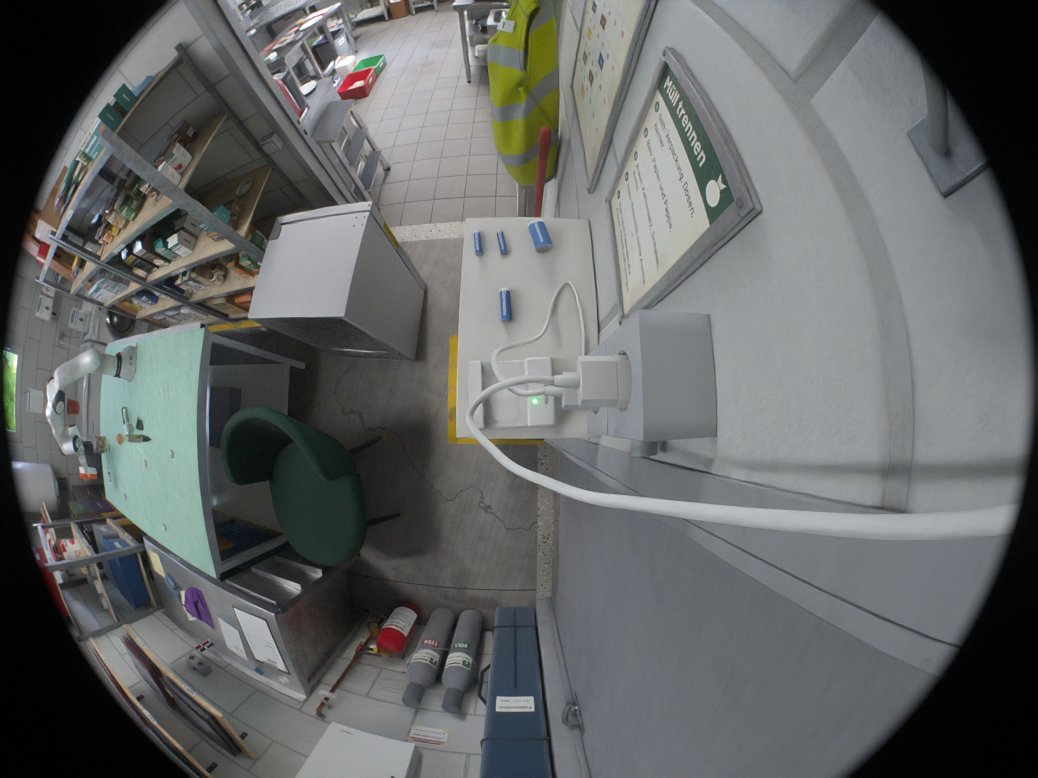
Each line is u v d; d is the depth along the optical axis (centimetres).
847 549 6.1
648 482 26.6
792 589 8.3
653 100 19.2
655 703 28.9
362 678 100.0
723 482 15.5
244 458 104.9
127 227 50.6
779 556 9.8
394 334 144.7
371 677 102.6
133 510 78.5
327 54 194.1
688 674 24.5
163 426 86.0
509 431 45.5
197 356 90.3
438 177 197.5
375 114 207.6
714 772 10.1
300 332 119.3
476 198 195.1
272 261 99.1
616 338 22.7
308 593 106.2
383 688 96.4
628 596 50.1
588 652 71.1
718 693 17.9
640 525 49.6
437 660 114.7
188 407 87.6
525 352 46.8
